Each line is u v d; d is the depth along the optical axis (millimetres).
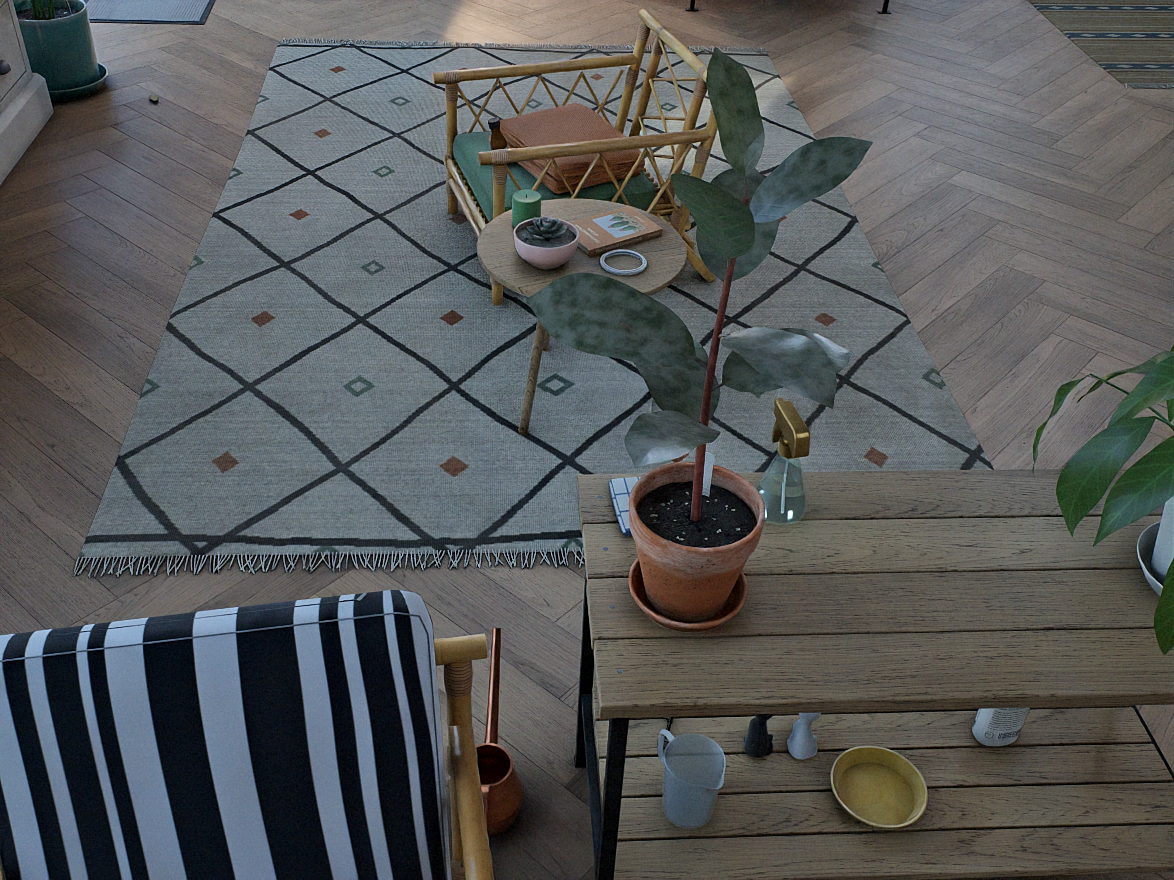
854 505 1709
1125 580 1608
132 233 3605
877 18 5540
